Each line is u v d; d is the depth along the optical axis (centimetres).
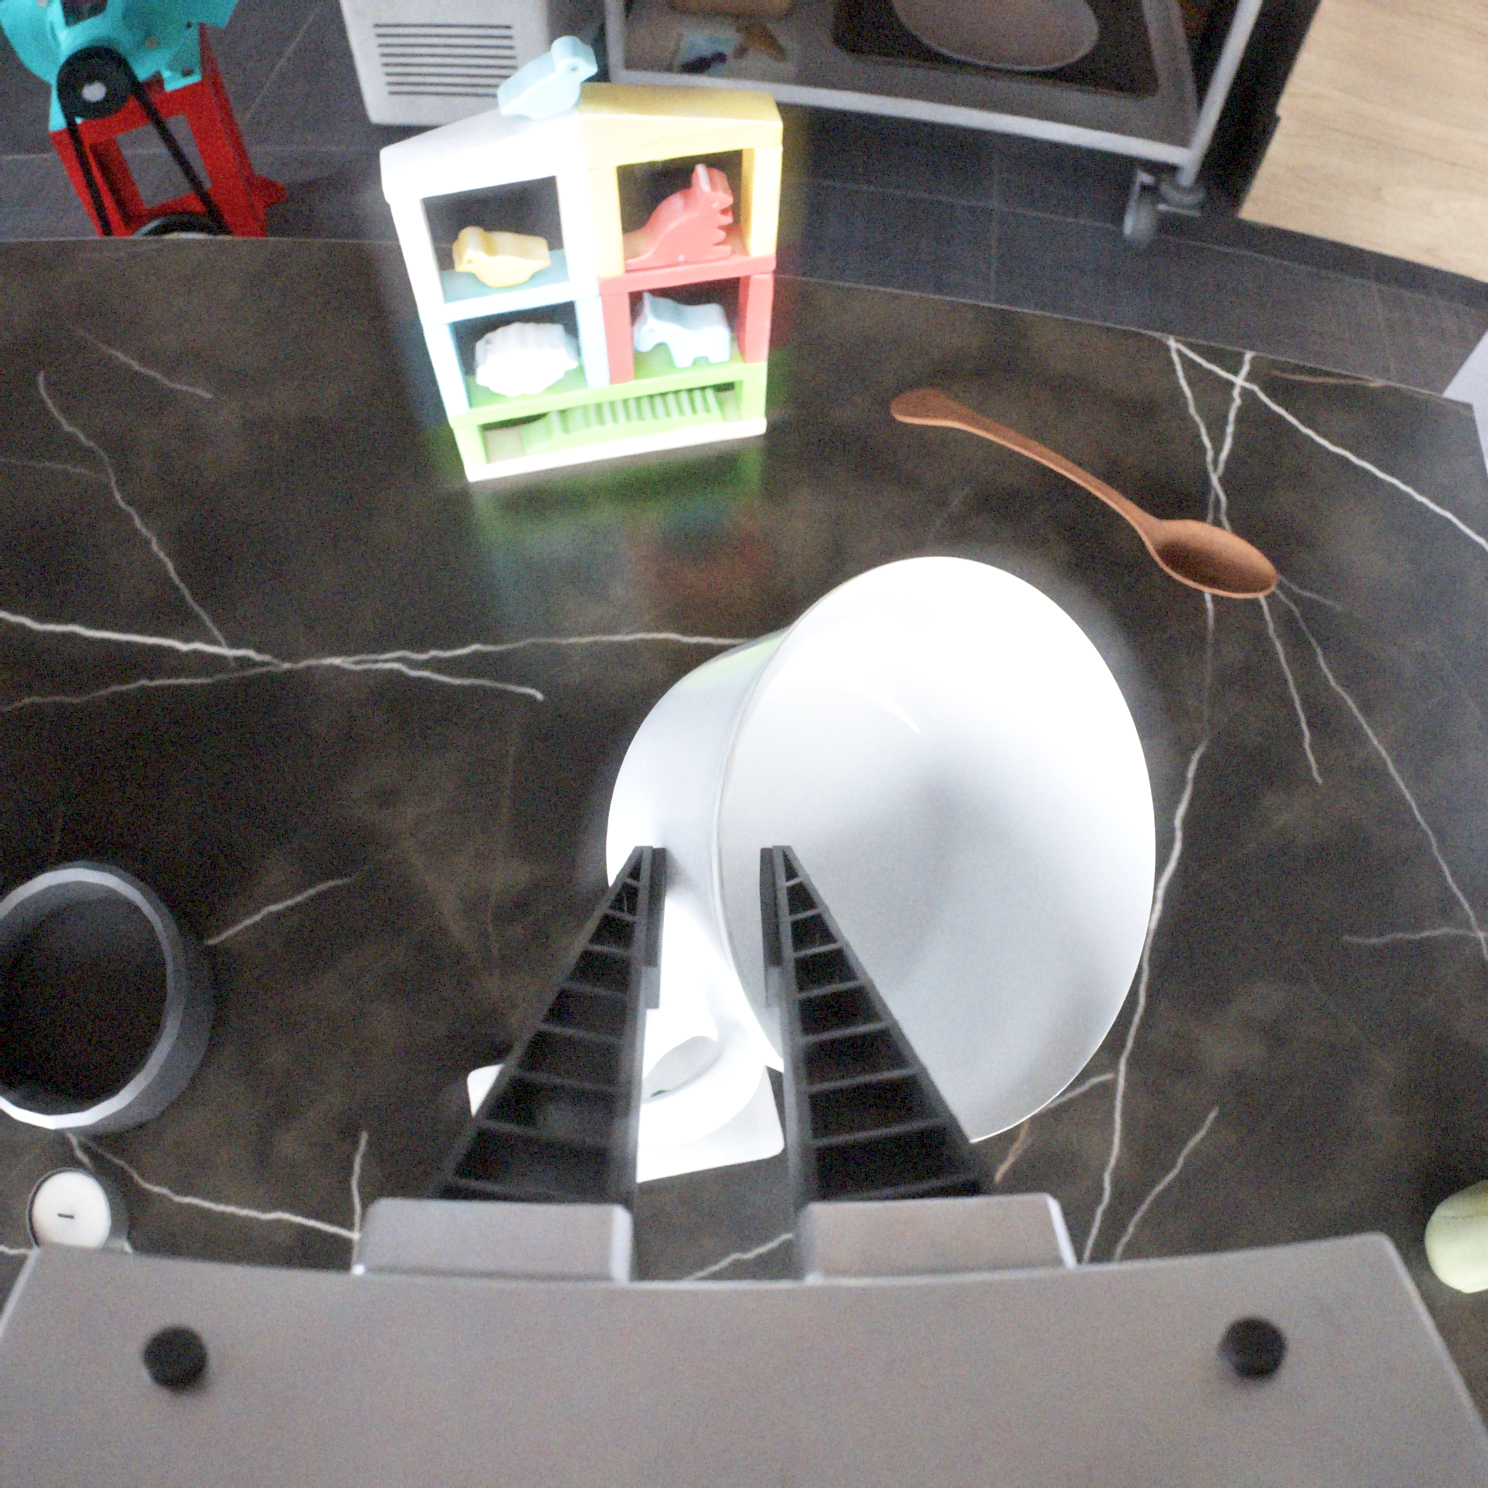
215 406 56.1
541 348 48.1
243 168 158.1
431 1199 12.4
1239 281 164.2
